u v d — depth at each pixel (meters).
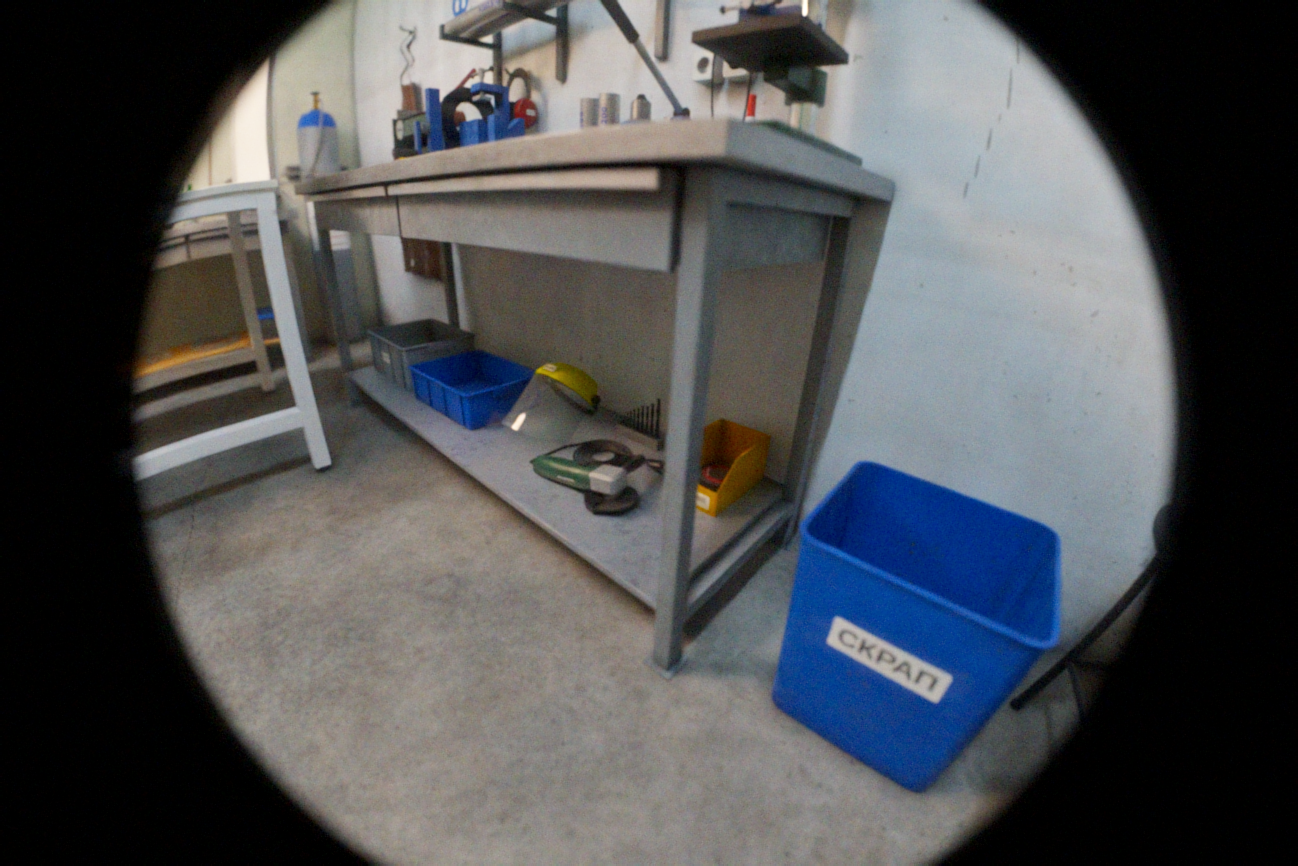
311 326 2.726
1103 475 0.775
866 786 0.666
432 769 0.661
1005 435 0.885
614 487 1.036
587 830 0.604
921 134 0.827
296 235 2.498
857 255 0.984
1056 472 0.835
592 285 1.563
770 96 0.995
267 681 0.748
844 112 0.906
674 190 0.539
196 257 1.786
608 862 0.565
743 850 0.584
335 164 2.347
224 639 0.807
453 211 0.874
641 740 0.739
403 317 2.754
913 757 0.626
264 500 1.254
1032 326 0.801
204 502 1.208
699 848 0.587
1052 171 0.700
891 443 1.053
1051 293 0.763
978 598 0.765
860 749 0.694
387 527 1.200
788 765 0.704
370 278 2.921
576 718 0.769
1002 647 0.491
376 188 1.041
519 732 0.737
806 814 0.631
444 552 1.131
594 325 1.615
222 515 1.167
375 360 1.813
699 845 0.591
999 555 0.727
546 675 0.843
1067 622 0.875
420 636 0.897
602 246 0.638
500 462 1.237
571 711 0.780
